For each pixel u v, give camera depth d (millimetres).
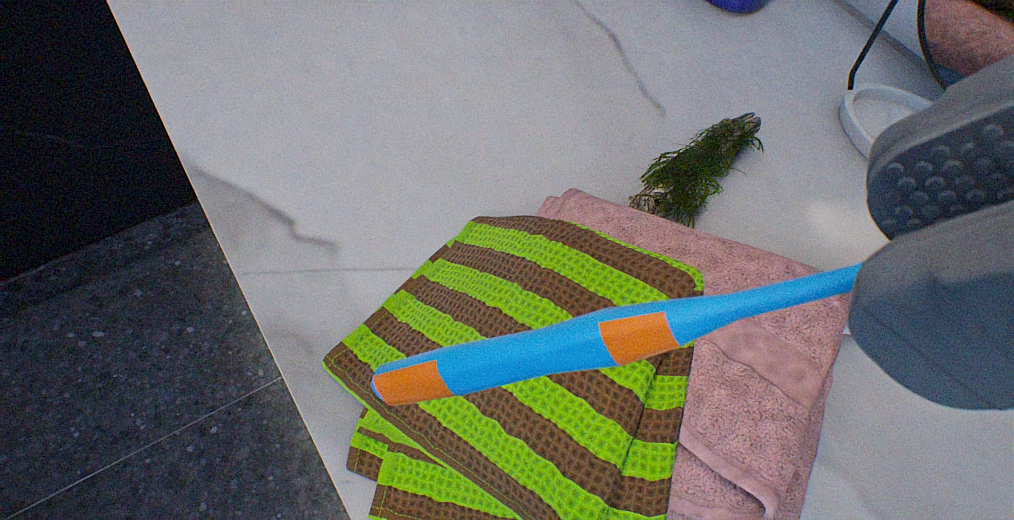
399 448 394
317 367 440
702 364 382
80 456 1334
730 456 354
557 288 387
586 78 595
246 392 1421
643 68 605
